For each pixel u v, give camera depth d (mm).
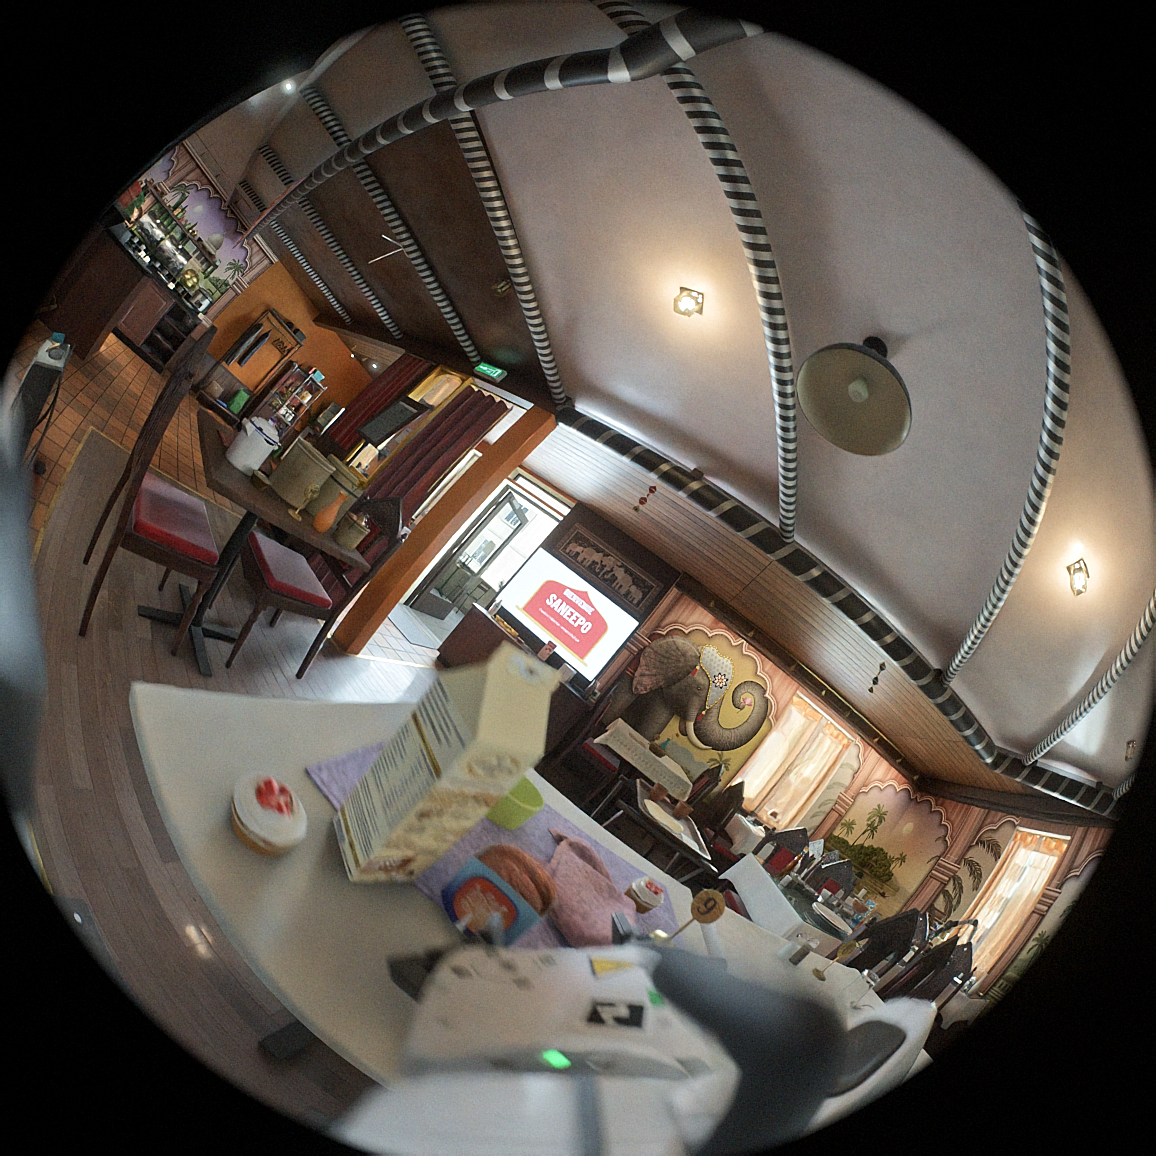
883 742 2715
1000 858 765
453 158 781
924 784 2380
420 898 252
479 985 75
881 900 1790
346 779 330
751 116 238
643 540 3744
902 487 1005
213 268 1897
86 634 420
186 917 227
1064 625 448
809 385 767
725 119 290
